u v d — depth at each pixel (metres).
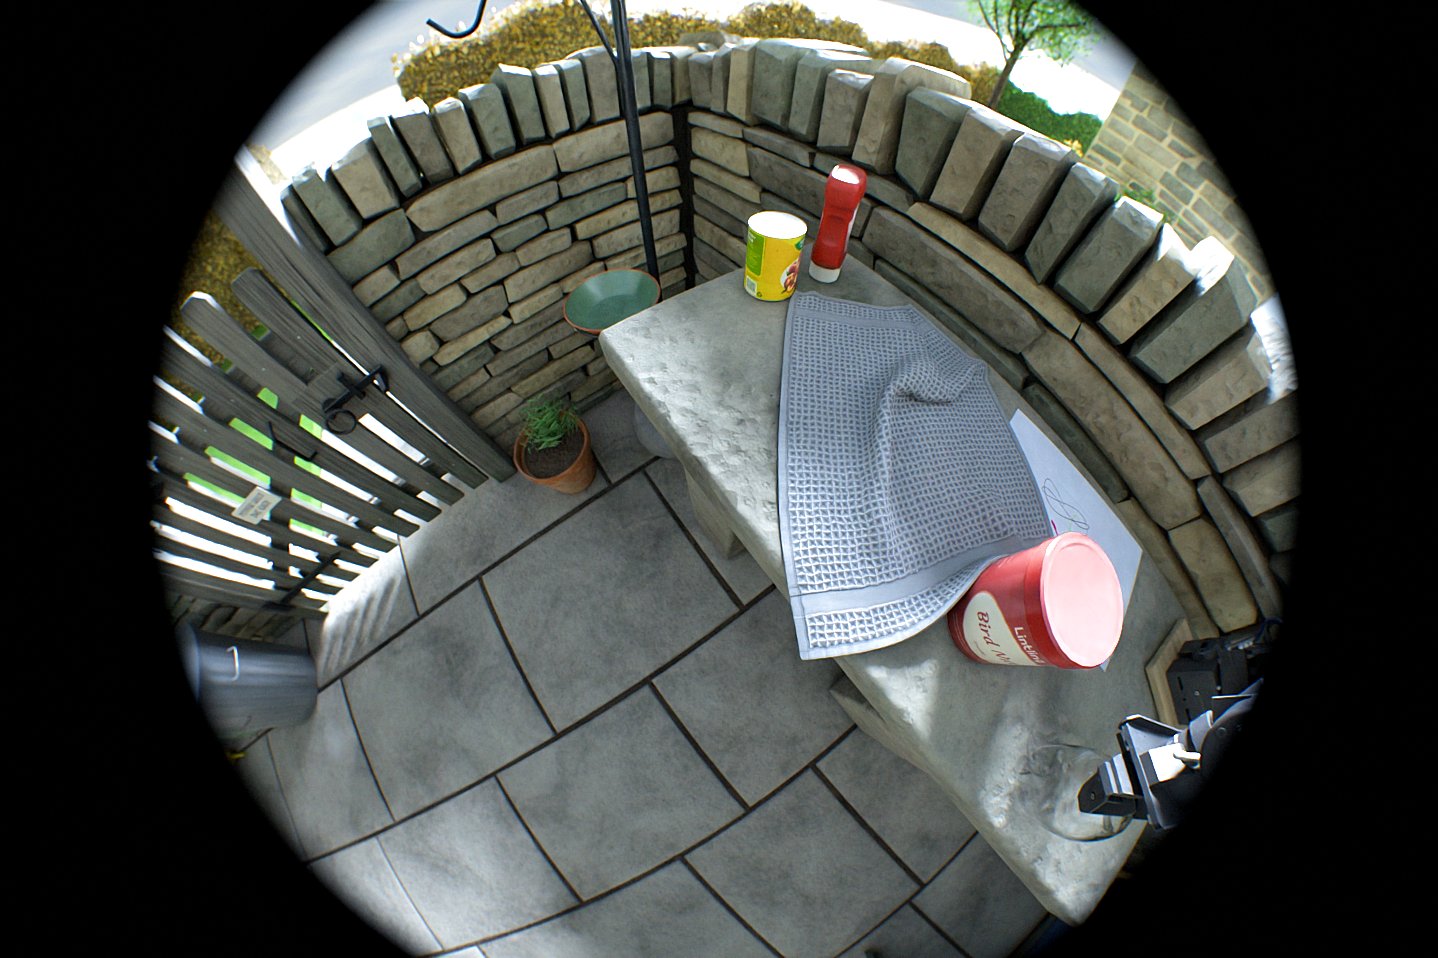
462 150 0.444
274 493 0.518
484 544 1.067
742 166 0.636
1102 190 0.212
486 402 0.981
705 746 0.833
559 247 0.751
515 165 0.537
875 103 0.342
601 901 0.588
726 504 0.342
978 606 0.245
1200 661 0.185
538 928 0.512
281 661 0.648
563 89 0.472
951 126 0.310
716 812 0.745
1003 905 0.509
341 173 0.315
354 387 0.552
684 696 0.896
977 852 0.627
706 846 0.695
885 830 0.701
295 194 0.281
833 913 0.579
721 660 0.945
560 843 0.667
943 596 0.283
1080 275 0.278
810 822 0.728
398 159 0.374
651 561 1.069
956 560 0.309
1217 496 0.213
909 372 0.364
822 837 0.704
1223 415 0.196
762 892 0.624
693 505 0.978
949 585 0.292
